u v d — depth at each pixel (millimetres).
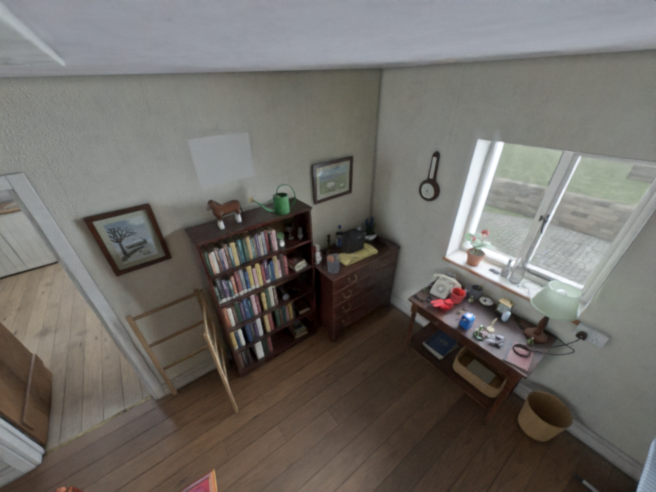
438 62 1593
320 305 2754
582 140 1446
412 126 2231
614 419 1779
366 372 2508
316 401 2299
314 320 2820
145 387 2463
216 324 2401
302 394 2355
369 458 1943
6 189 1287
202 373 2530
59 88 1257
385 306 3217
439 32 429
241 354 2404
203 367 2505
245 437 2086
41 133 1285
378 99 2393
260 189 2089
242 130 1822
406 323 2985
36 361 2393
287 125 1995
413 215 2543
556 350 1923
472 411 2186
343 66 1577
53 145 1325
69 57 550
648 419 1632
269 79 1784
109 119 1405
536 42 656
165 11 238
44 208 1394
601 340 1660
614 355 1659
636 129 1284
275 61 921
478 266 2267
